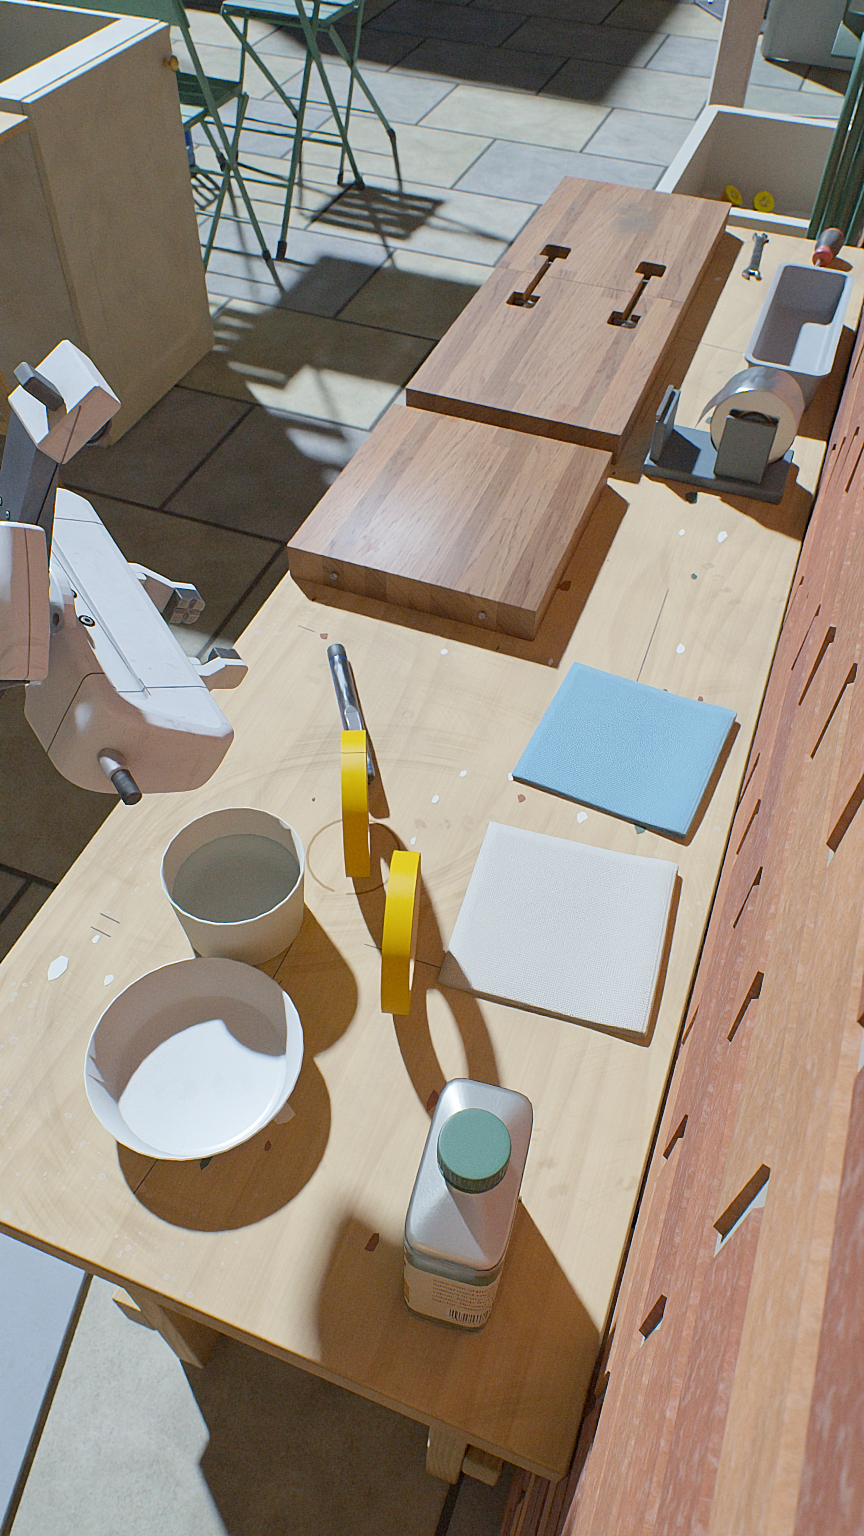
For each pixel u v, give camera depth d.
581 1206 0.658
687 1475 0.278
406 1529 1.164
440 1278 0.531
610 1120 0.693
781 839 0.495
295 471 2.424
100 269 2.247
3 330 2.324
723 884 0.767
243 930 0.711
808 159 2.528
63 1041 0.722
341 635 0.985
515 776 0.875
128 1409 1.233
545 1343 0.609
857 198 1.848
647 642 0.985
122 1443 1.211
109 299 2.304
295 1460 1.204
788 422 1.075
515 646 0.979
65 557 0.543
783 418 1.074
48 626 0.433
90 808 1.794
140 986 0.717
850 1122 0.224
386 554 1.002
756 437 1.087
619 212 1.495
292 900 0.726
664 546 1.077
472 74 4.122
